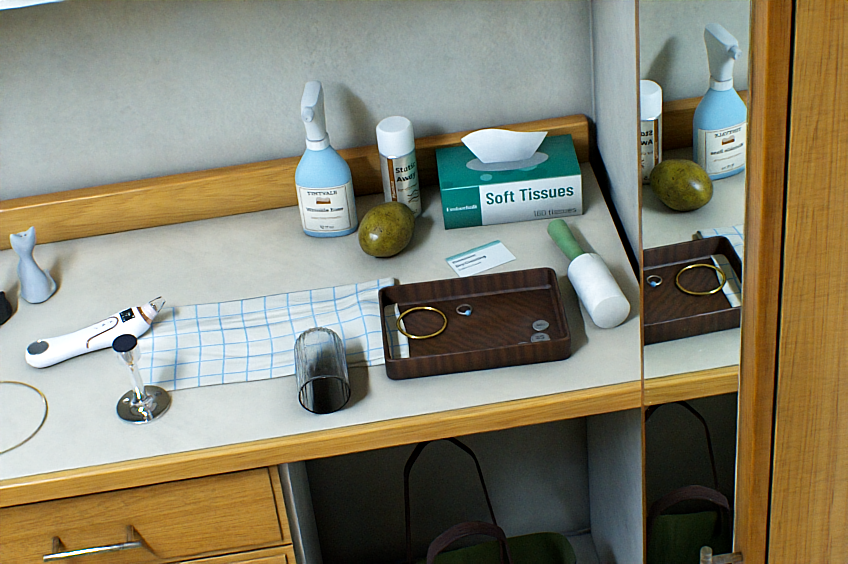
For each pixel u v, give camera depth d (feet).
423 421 6.765
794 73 3.557
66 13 7.454
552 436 9.355
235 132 7.932
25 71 7.597
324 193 7.707
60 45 7.543
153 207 8.003
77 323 7.508
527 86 7.994
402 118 7.726
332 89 7.864
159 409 6.952
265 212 8.088
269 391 7.003
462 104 8.006
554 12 7.777
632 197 7.485
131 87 7.717
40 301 7.643
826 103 3.612
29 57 7.558
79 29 7.509
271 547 7.168
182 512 6.949
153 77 7.702
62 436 6.892
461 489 9.504
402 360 6.913
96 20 7.494
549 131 8.044
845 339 4.023
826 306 3.953
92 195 7.929
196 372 7.136
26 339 7.447
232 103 7.838
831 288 3.922
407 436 6.793
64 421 6.968
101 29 7.524
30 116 7.736
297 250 7.807
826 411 4.156
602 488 9.015
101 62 7.621
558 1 7.746
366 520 9.551
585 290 7.146
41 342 7.278
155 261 7.842
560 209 7.797
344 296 7.463
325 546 9.631
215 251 7.862
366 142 8.061
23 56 7.551
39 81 7.636
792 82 3.574
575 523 9.789
